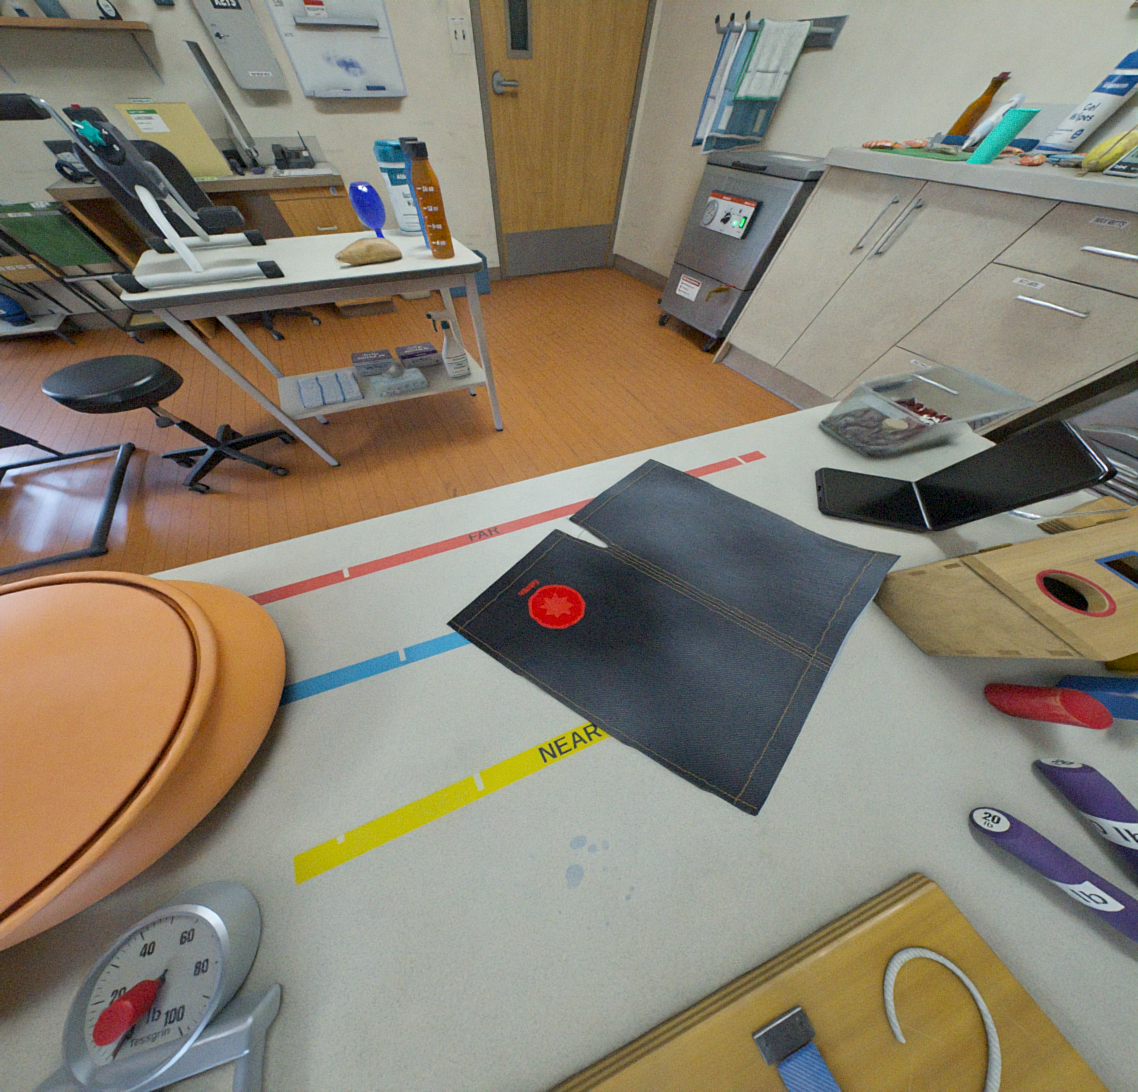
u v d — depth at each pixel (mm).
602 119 2020
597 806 208
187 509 1247
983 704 244
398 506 1260
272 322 2029
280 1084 150
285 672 254
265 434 1363
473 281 906
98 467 1377
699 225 1603
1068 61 946
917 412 414
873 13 1184
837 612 281
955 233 968
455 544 324
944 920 172
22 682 161
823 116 1405
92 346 1988
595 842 199
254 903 181
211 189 1503
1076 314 843
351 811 206
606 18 1689
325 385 1231
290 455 1427
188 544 1154
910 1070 146
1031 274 892
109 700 168
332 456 1349
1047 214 833
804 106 1439
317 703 242
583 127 2025
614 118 2034
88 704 165
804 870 192
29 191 1594
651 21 1742
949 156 955
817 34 1310
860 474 373
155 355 1928
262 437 1363
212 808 189
